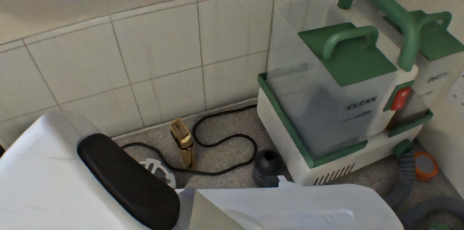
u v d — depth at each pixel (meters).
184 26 0.556
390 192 0.616
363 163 0.608
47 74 0.513
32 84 0.514
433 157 0.666
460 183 0.603
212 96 0.725
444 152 0.631
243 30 0.613
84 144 0.069
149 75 0.609
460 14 0.508
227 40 0.618
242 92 0.754
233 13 0.574
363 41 0.452
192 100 0.710
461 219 0.557
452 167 0.617
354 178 0.638
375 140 0.566
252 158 0.661
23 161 0.065
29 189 0.064
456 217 0.574
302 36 0.454
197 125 0.717
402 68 0.437
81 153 0.067
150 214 0.066
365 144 0.539
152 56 0.578
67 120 0.073
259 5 0.581
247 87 0.747
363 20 0.515
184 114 0.736
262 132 0.712
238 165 0.650
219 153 0.675
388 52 0.461
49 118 0.068
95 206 0.061
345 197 0.174
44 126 0.065
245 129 0.717
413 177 0.582
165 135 0.702
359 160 0.584
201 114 0.741
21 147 0.066
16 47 0.451
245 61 0.680
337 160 0.545
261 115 0.688
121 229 0.060
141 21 0.514
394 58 0.452
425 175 0.615
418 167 0.627
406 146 0.595
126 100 0.634
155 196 0.077
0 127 0.550
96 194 0.062
